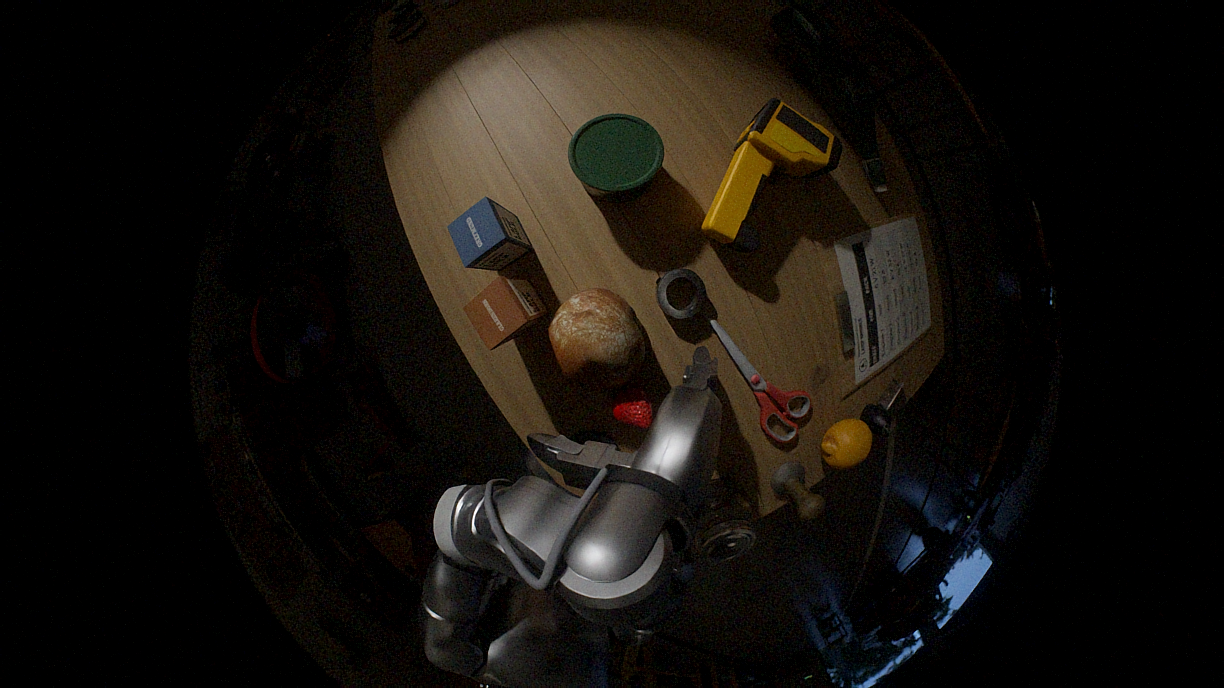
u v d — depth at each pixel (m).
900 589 1.553
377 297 1.074
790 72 0.188
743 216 0.219
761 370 0.294
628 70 0.203
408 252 1.028
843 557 1.802
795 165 0.190
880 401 0.306
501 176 0.237
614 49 0.191
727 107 0.216
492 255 0.204
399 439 1.165
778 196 0.245
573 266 0.265
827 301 0.274
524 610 0.219
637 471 0.125
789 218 0.251
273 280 0.476
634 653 1.754
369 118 0.732
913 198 0.225
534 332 0.280
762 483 0.338
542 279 0.267
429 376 1.188
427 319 1.117
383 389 1.207
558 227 0.254
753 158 0.198
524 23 0.161
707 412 0.152
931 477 1.647
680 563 0.299
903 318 0.275
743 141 0.199
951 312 1.122
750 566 1.629
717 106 0.216
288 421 0.653
